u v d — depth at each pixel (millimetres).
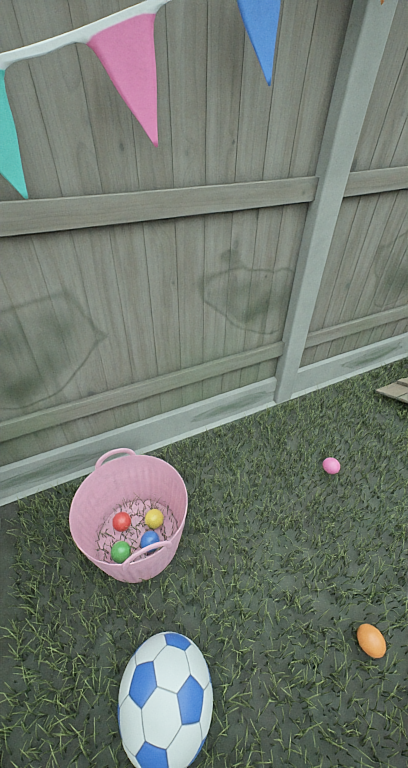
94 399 1169
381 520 1138
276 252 1166
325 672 861
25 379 1031
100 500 1129
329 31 845
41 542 1126
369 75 900
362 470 1314
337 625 936
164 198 874
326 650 879
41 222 785
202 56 759
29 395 1070
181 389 1367
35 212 769
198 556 1032
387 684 848
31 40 637
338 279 1390
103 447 1334
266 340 1418
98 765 753
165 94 767
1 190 738
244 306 1250
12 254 817
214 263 1082
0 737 769
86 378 1128
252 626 934
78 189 798
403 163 1184
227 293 1179
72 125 727
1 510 1222
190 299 1125
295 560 1070
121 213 849
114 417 1295
